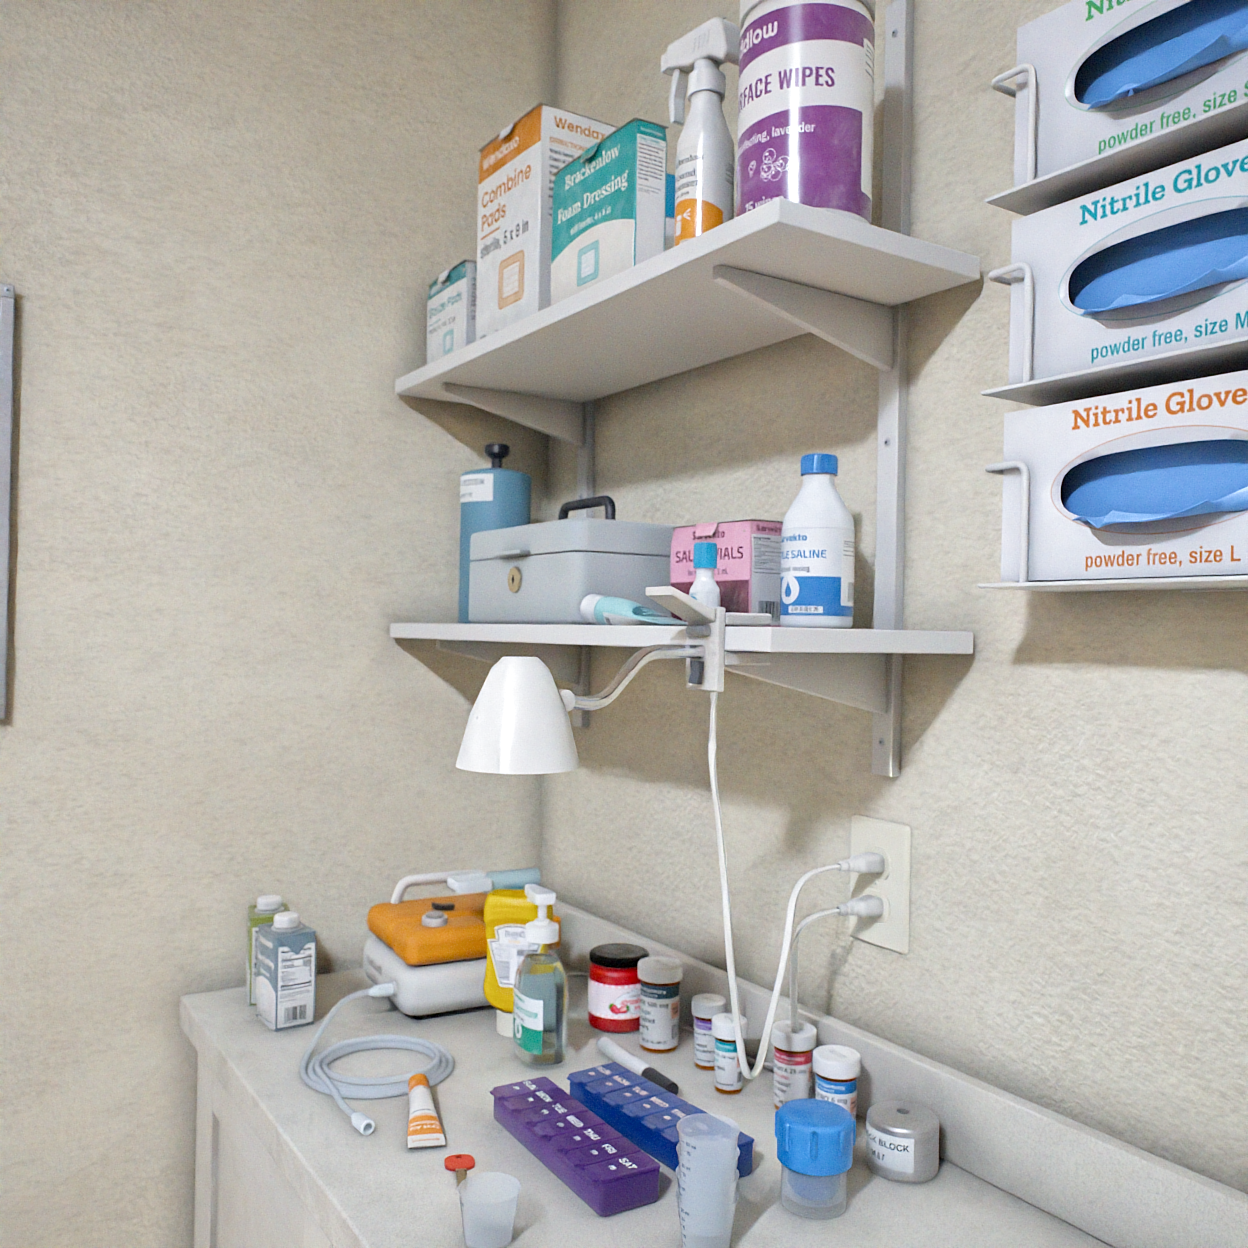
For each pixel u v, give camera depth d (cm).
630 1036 116.6
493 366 125.7
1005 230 91.3
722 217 95.0
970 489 93.8
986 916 91.6
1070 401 83.4
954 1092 89.5
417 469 144.3
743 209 88.5
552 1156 86.6
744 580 99.4
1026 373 78.6
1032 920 87.9
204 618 130.0
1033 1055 87.6
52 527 121.2
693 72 96.1
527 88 152.7
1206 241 71.6
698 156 94.7
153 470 126.8
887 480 100.1
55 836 121.6
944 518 96.1
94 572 123.5
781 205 80.0
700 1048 108.1
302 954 117.4
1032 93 78.6
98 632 123.8
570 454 149.9
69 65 121.8
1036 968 87.5
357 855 140.3
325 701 137.9
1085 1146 79.7
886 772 99.5
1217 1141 75.4
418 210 144.1
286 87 134.8
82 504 122.8
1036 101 80.1
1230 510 67.2
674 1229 79.0
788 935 94.4
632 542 110.5
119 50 124.6
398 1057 109.7
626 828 136.7
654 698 132.2
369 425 140.7
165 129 127.3
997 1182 85.9
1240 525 66.9
